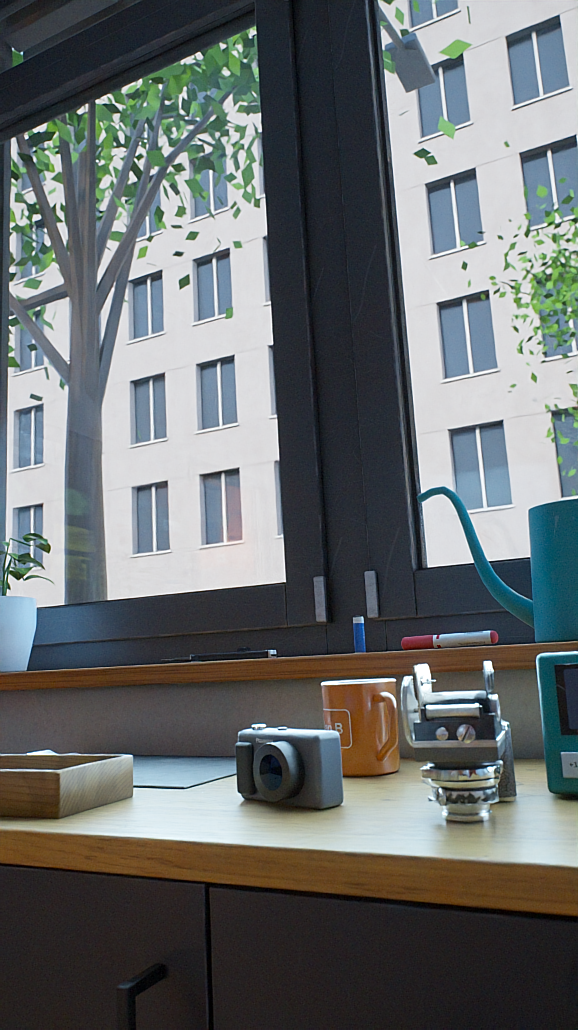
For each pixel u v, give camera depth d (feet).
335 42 4.513
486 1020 1.540
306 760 2.180
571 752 2.125
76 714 3.946
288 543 4.191
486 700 1.888
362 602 4.028
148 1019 1.882
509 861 1.536
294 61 4.678
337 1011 1.677
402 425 4.021
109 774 2.435
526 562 3.611
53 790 2.235
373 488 4.012
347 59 4.458
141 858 1.916
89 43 5.570
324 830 1.891
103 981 1.954
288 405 4.312
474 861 1.563
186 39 5.180
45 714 4.038
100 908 1.989
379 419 4.051
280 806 2.230
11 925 2.111
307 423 4.242
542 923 1.519
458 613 3.725
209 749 3.568
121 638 4.612
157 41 5.183
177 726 3.664
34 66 5.809
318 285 4.418
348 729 2.715
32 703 4.088
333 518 4.170
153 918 1.915
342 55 4.478
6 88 5.808
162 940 1.895
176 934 1.880
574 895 1.471
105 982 1.951
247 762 2.331
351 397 4.223
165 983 1.874
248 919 1.800
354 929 1.685
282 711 3.429
